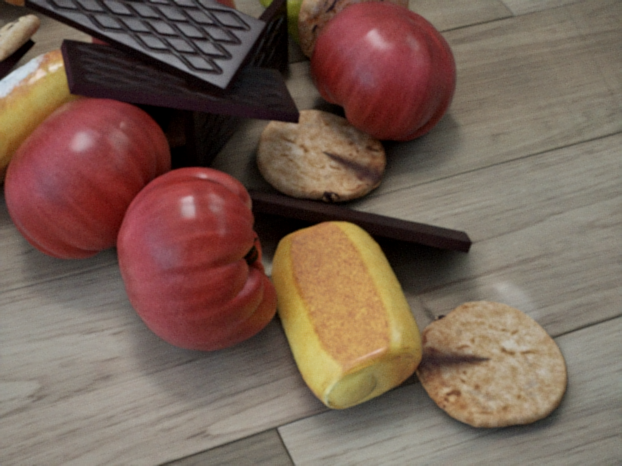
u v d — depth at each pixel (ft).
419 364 2.479
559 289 2.723
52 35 3.160
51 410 2.360
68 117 2.449
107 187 2.406
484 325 2.565
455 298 2.672
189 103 2.584
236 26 2.694
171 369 2.457
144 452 2.316
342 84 2.832
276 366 2.490
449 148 3.017
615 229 2.877
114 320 2.529
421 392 2.484
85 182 2.391
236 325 2.328
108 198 2.411
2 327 2.486
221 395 2.425
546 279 2.741
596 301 2.710
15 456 2.281
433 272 2.719
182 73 2.641
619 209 2.926
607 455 2.426
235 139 2.958
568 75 3.272
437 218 2.840
